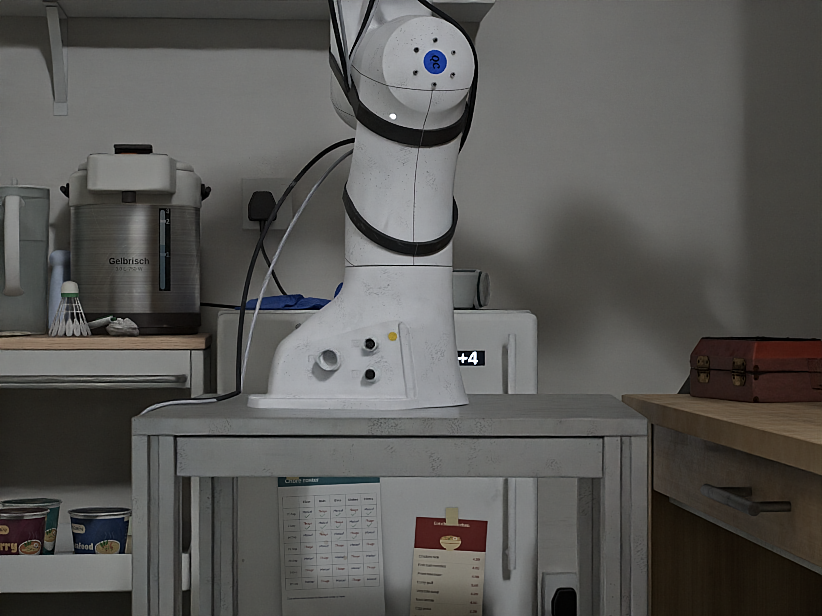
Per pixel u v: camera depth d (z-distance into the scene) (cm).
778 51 317.0
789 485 159.5
